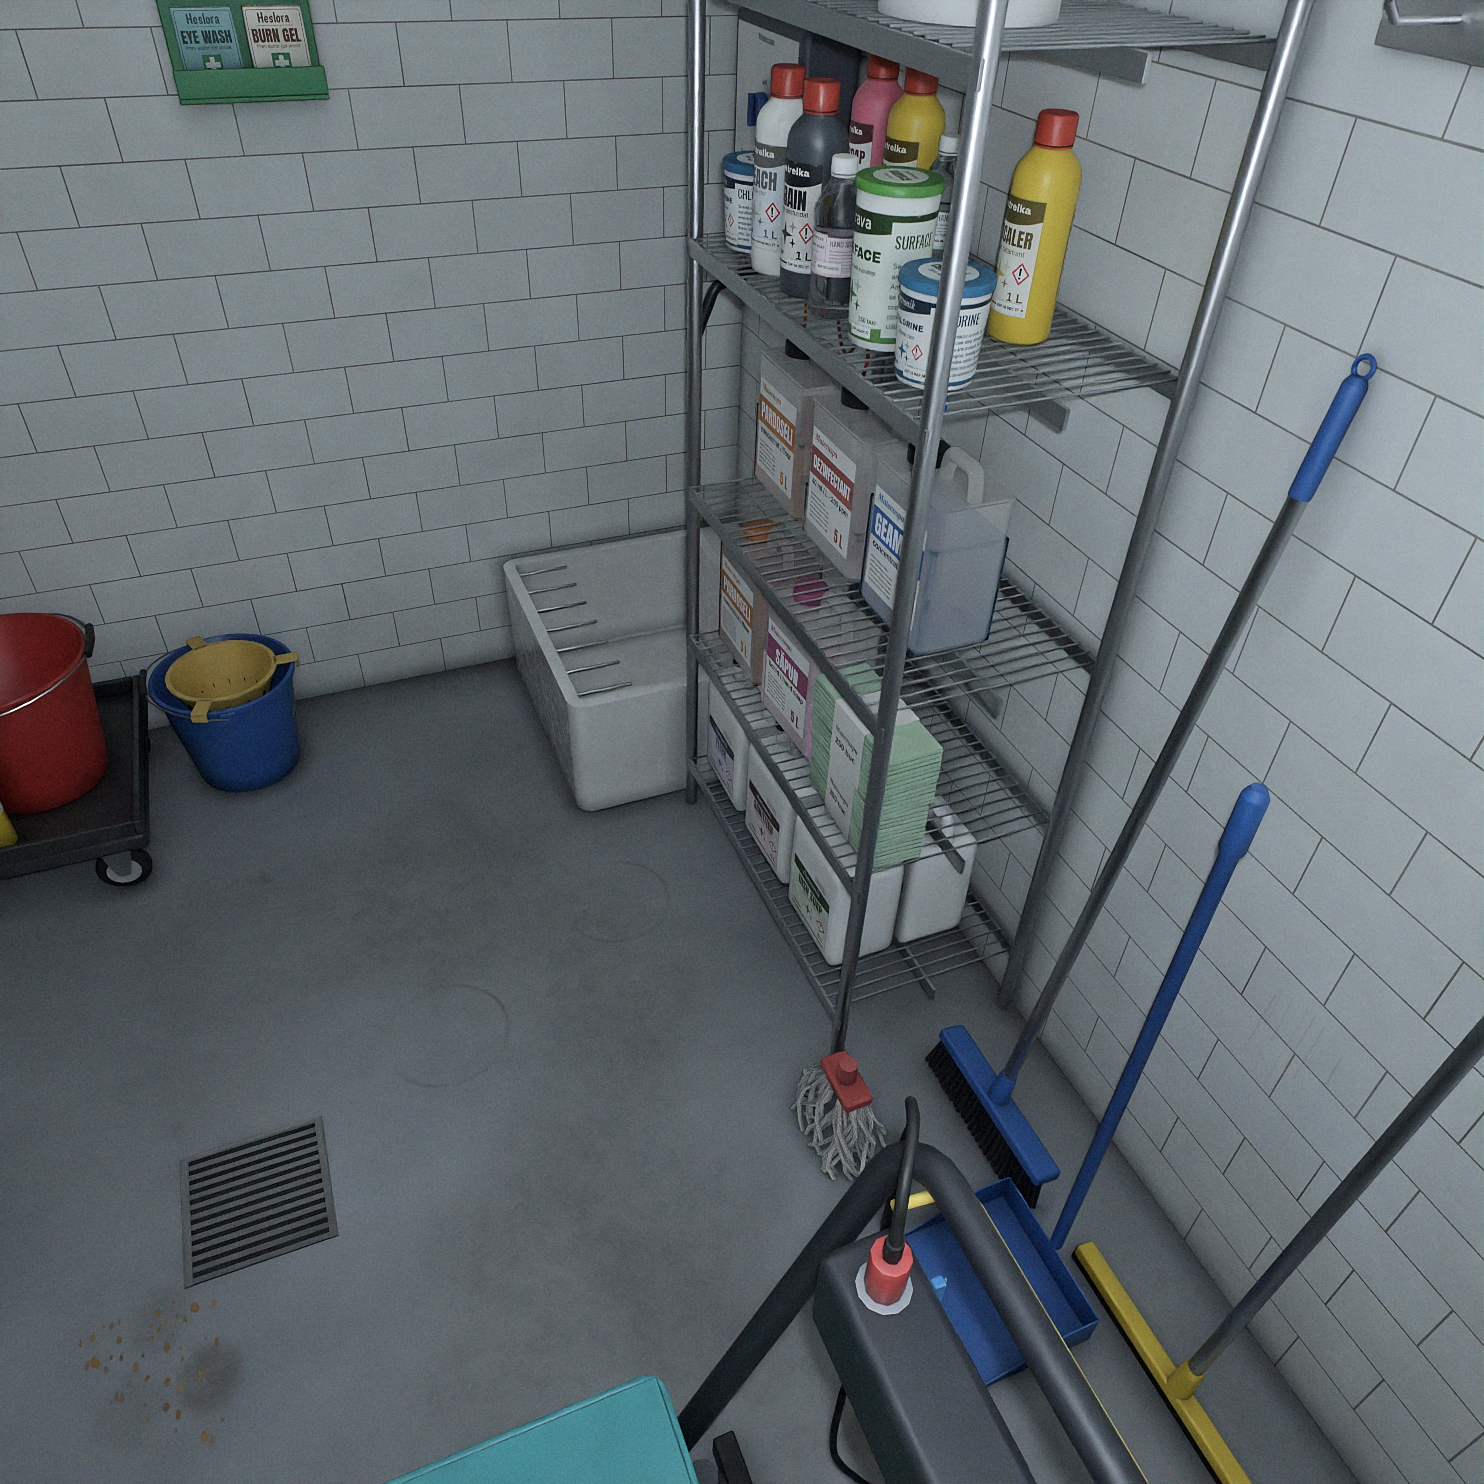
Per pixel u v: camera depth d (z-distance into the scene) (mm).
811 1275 920
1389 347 1105
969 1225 784
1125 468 1495
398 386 2373
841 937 1926
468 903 2254
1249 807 1098
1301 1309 1542
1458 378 1047
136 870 2233
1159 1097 1740
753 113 1990
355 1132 1860
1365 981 1310
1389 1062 1303
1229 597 1374
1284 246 1190
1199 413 1353
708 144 2316
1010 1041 2041
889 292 1331
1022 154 1547
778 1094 1941
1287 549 1276
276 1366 1580
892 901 1921
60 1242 1704
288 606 2581
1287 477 1253
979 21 982
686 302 2504
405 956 2146
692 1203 1785
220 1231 1723
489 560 2708
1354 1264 1429
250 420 2301
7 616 2199
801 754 2068
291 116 2011
